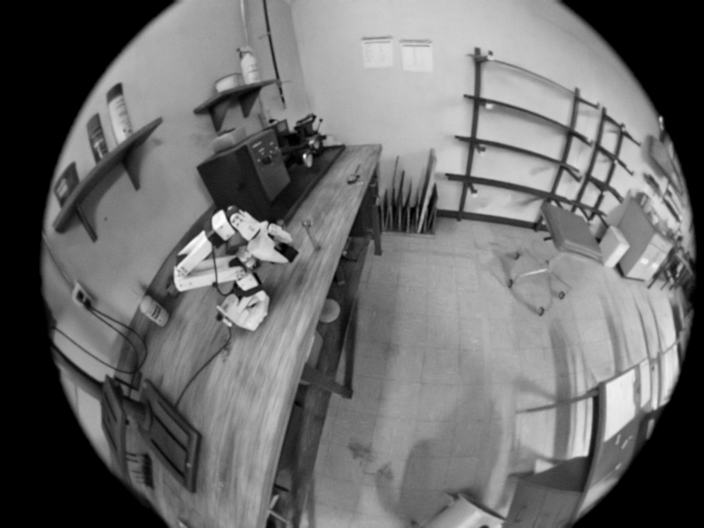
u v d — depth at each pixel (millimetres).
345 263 1420
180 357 354
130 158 238
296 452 679
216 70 437
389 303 1435
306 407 840
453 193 1754
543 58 491
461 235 1799
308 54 937
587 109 589
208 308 452
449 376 1060
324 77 1109
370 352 1222
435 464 724
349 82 1136
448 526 287
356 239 1565
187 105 407
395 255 1717
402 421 927
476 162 1457
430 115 1252
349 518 512
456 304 1365
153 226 441
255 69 546
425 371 1104
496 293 1372
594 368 760
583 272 1326
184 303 470
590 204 1245
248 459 219
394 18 641
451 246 1722
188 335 398
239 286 395
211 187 498
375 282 1563
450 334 1233
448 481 631
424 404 976
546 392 824
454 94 1064
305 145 751
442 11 503
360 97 1231
